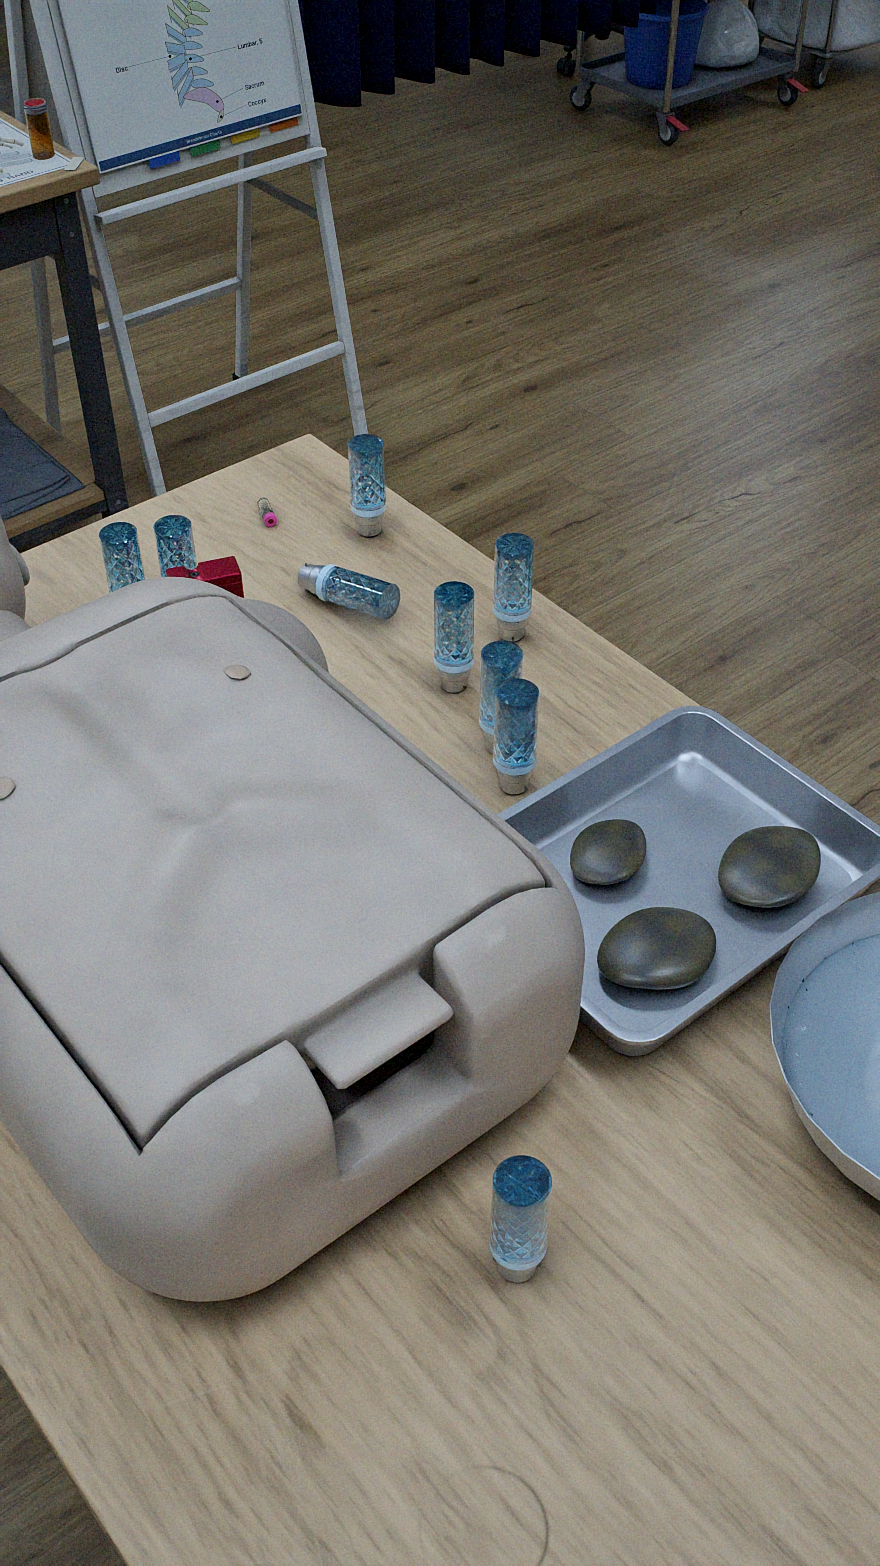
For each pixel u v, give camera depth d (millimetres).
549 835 1096
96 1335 824
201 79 2528
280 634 997
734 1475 768
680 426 3239
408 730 1187
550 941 814
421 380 3385
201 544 1372
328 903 804
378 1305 838
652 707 1207
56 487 2664
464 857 816
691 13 4437
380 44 3426
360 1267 855
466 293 3700
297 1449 779
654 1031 926
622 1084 945
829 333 3551
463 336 3537
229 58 2544
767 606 2775
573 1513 755
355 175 4245
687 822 1109
